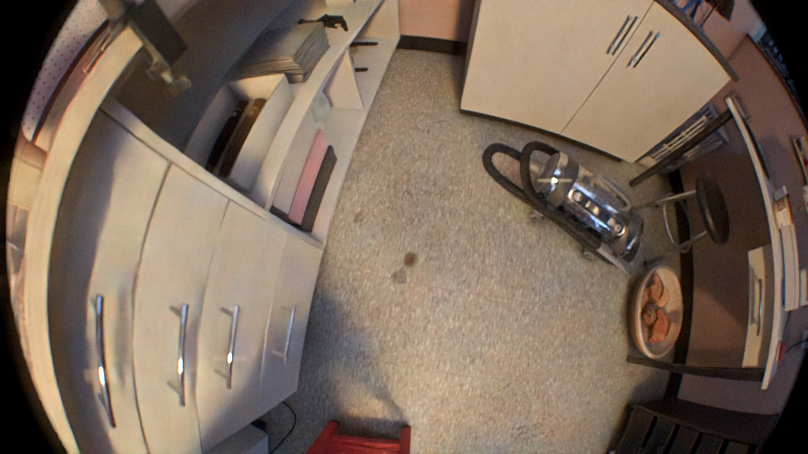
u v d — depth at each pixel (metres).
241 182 0.430
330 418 0.728
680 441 0.261
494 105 0.879
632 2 0.257
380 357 0.794
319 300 0.844
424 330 0.817
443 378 0.772
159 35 0.078
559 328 0.803
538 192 0.765
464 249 0.885
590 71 0.562
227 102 0.508
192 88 0.492
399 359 0.792
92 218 0.095
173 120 0.466
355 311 0.835
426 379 0.772
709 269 0.610
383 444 0.592
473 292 0.846
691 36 0.203
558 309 0.821
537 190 0.769
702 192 0.469
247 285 0.422
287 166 0.579
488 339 0.804
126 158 0.132
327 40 0.569
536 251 0.879
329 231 0.908
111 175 0.115
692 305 0.686
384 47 1.053
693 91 0.361
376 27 1.022
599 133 0.815
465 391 0.756
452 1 0.825
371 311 0.835
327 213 0.823
